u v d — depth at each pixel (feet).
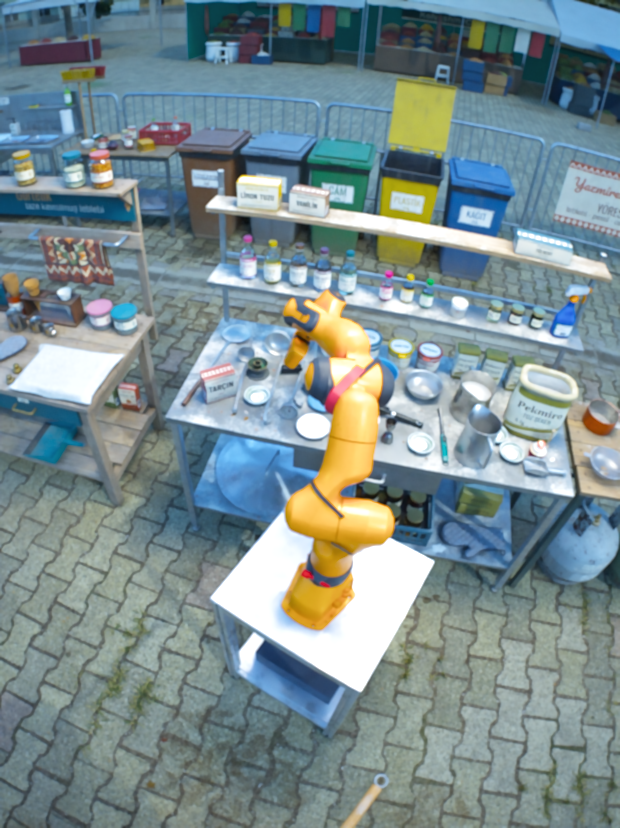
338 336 4.084
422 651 6.665
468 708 6.058
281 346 7.056
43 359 6.813
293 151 12.544
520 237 5.315
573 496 5.469
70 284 12.941
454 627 6.935
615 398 10.694
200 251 14.331
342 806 5.154
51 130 14.840
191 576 7.363
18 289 7.556
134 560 7.492
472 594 7.310
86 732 5.584
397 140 13.373
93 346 7.287
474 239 5.598
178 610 6.964
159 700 6.009
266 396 6.348
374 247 14.981
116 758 5.388
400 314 6.166
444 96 12.493
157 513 8.119
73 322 7.633
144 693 6.056
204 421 6.060
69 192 6.136
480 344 11.820
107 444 8.249
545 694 6.147
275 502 7.467
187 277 13.306
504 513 7.539
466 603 7.202
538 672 6.390
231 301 12.560
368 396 3.728
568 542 6.866
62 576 7.170
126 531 7.834
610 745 5.532
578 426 6.375
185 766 5.420
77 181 6.098
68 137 14.096
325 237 14.032
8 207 6.904
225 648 5.420
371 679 6.373
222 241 6.573
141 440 8.606
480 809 5.076
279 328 7.432
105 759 5.361
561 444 6.041
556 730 5.764
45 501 8.106
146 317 7.843
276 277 6.372
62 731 5.538
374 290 6.476
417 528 6.828
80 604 6.878
